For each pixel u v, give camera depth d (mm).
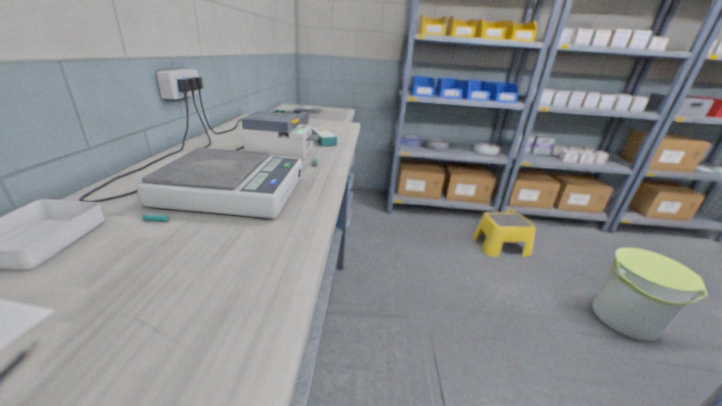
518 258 2179
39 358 353
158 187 638
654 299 1466
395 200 2607
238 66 1527
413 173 2555
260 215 649
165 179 641
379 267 1990
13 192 603
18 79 595
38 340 368
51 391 322
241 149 1082
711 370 1455
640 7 2256
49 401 313
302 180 868
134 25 863
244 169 717
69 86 695
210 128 1191
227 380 344
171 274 492
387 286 1834
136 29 871
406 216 2633
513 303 1772
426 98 2224
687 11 2247
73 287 454
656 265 1572
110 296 443
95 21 744
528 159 2445
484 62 2490
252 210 645
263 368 360
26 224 576
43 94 642
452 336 1537
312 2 2390
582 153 2407
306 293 473
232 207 646
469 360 1421
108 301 434
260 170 748
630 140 2562
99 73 767
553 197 2563
